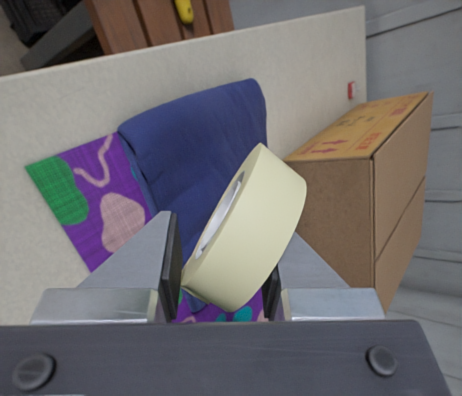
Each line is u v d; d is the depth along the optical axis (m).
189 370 0.054
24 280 0.207
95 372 0.052
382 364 0.057
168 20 0.568
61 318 0.069
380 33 0.586
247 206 0.082
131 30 0.518
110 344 0.055
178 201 0.280
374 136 0.397
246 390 0.053
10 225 0.196
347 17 0.505
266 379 0.055
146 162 0.240
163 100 0.266
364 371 0.057
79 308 0.072
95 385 0.051
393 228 0.464
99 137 0.229
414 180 0.523
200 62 0.290
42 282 0.216
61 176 0.212
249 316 0.425
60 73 0.203
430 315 0.763
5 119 0.185
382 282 0.468
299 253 0.097
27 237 0.204
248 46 0.336
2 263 0.196
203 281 0.091
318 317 0.077
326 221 0.430
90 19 0.504
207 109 0.279
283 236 0.086
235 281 0.089
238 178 0.112
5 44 0.697
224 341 0.058
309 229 0.457
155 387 0.052
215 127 0.294
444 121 0.599
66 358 0.053
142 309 0.073
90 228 0.233
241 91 0.310
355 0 0.582
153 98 0.258
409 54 0.578
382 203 0.393
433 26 0.537
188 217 0.294
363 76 0.599
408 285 0.860
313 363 0.057
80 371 0.052
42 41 0.621
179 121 0.258
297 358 0.058
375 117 0.478
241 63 0.332
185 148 0.272
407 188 0.492
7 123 0.186
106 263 0.086
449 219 0.697
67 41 0.572
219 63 0.308
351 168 0.365
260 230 0.084
